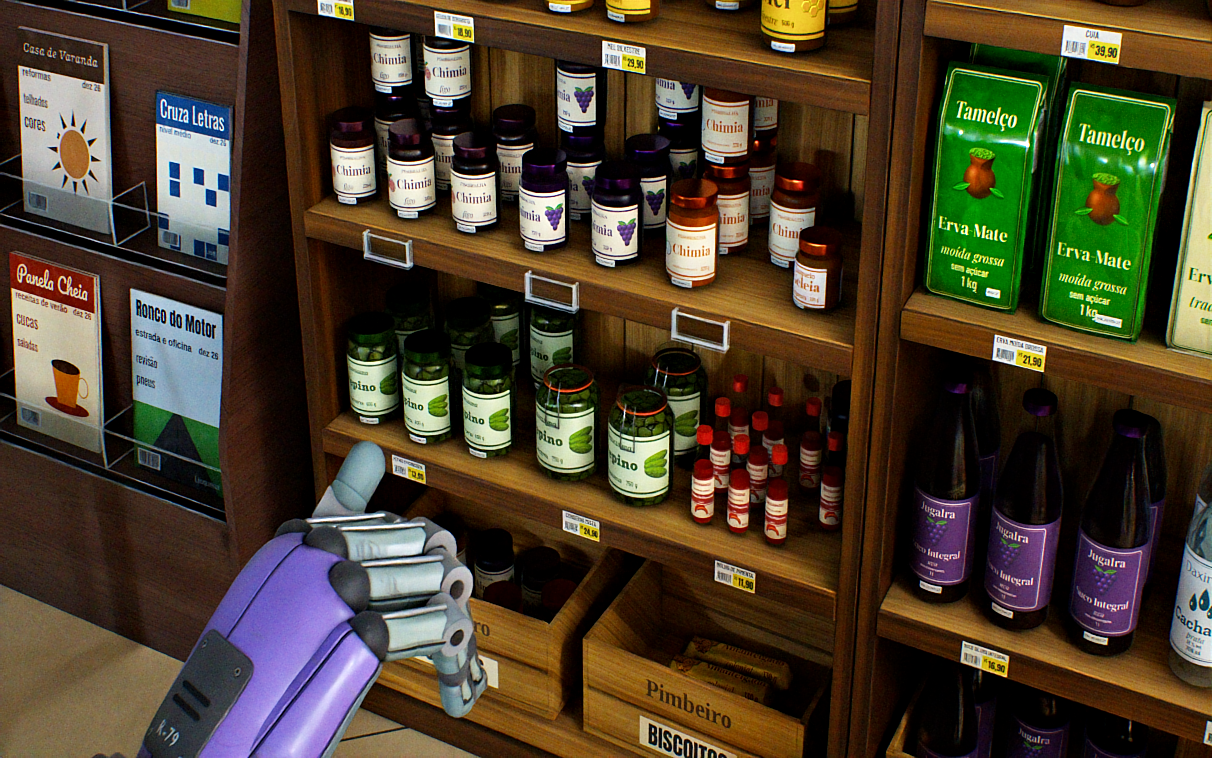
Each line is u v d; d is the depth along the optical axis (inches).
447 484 90.91
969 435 76.47
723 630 99.98
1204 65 62.41
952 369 76.45
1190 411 81.91
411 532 22.07
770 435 87.76
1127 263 68.30
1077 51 64.63
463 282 102.87
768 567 82.40
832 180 87.29
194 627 105.33
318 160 89.42
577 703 97.20
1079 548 75.12
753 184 85.52
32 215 105.63
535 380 98.09
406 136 85.68
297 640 19.99
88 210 103.25
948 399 81.33
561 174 83.58
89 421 105.59
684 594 100.64
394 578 20.93
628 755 93.26
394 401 94.52
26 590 113.51
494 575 102.46
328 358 93.83
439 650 20.84
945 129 70.46
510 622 94.63
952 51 73.27
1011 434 87.40
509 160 88.36
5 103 106.72
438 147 89.83
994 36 66.11
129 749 100.04
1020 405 86.52
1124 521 73.02
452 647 20.96
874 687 81.96
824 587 80.92
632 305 80.07
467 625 20.97
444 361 91.30
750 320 77.39
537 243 83.43
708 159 81.68
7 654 108.10
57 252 104.09
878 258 72.55
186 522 101.82
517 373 100.18
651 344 97.24
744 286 80.58
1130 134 66.92
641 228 82.35
